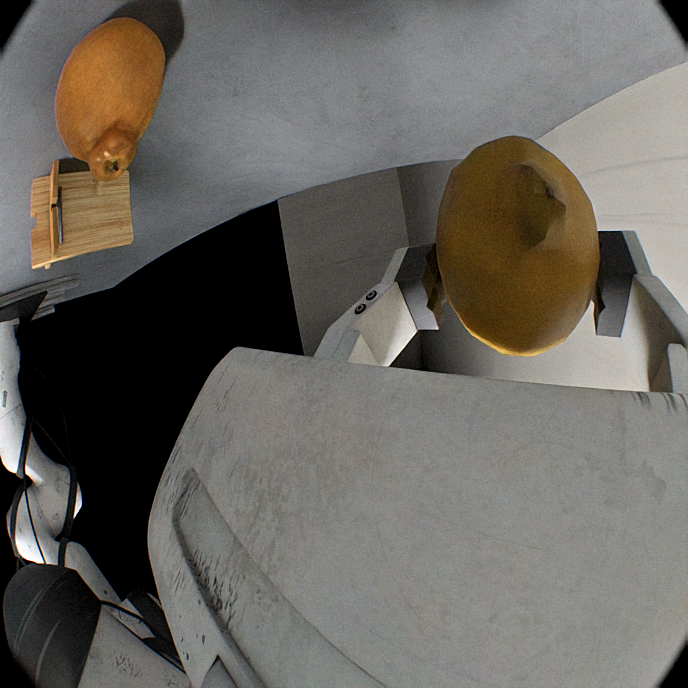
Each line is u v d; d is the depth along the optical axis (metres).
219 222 0.546
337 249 2.673
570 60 0.113
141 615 0.220
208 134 0.212
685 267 0.101
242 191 0.415
